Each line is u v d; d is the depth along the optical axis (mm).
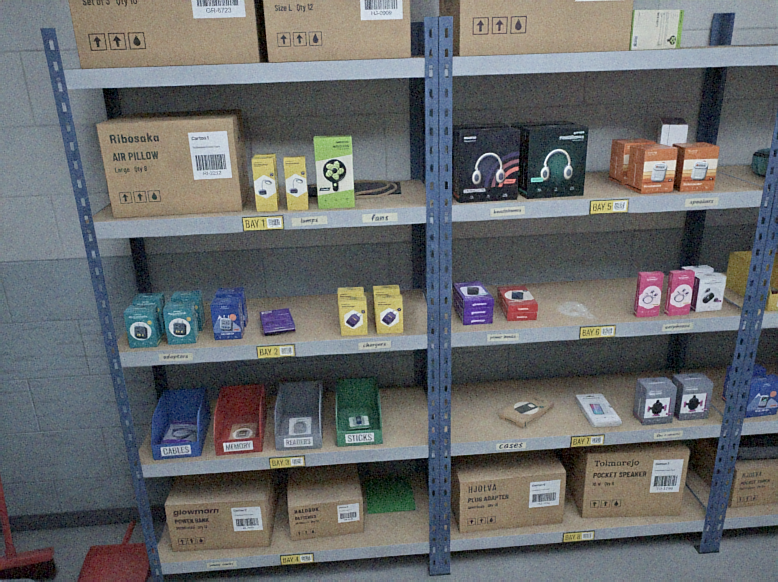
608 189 2011
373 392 2365
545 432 2203
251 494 2257
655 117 2245
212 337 2038
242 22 1696
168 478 2606
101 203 2203
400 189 2082
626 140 2072
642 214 2367
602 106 2218
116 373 1971
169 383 2459
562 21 1748
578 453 2395
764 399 2232
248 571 2394
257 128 2156
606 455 2290
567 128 1861
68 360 2394
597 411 2272
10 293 2288
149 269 2297
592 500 2358
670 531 2363
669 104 2233
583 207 1903
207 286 2335
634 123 2247
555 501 2328
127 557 2474
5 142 2110
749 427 2227
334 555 2283
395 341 2009
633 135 2262
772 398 2236
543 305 2203
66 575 2402
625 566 2363
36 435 2492
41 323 2336
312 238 2303
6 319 2321
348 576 2357
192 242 2274
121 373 1973
